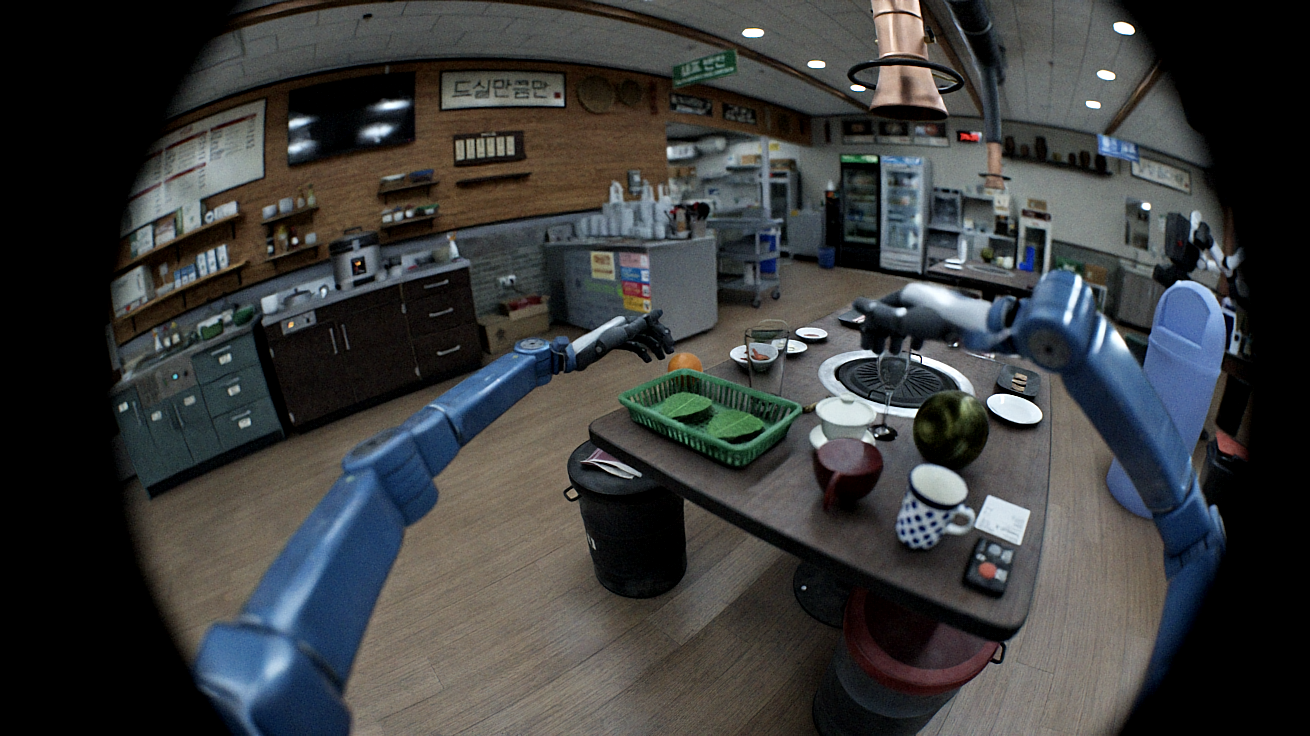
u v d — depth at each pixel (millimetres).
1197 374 782
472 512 1636
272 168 1972
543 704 870
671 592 1269
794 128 6493
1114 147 2686
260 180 1924
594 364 3163
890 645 584
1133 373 262
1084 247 4161
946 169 5446
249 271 2059
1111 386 266
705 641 1083
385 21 1709
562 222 4102
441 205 3163
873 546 491
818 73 4136
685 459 714
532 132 3549
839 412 655
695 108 4891
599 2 2288
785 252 8539
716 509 617
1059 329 287
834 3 2231
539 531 1546
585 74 3714
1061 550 1097
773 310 4329
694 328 3552
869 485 533
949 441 553
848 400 654
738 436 727
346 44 1769
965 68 2964
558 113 3667
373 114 2396
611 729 814
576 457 1226
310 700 143
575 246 3605
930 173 5551
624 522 1126
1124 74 1473
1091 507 1236
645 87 4265
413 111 2631
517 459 2021
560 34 2800
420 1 1639
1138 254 3461
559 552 1443
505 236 3714
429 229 3147
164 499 1233
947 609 377
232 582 955
